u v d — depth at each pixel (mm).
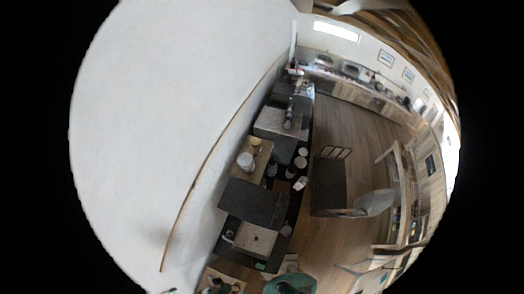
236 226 896
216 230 750
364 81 3070
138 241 118
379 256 586
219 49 398
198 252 480
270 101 1161
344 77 2896
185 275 281
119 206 104
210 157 540
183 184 395
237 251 753
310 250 1241
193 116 394
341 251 1105
